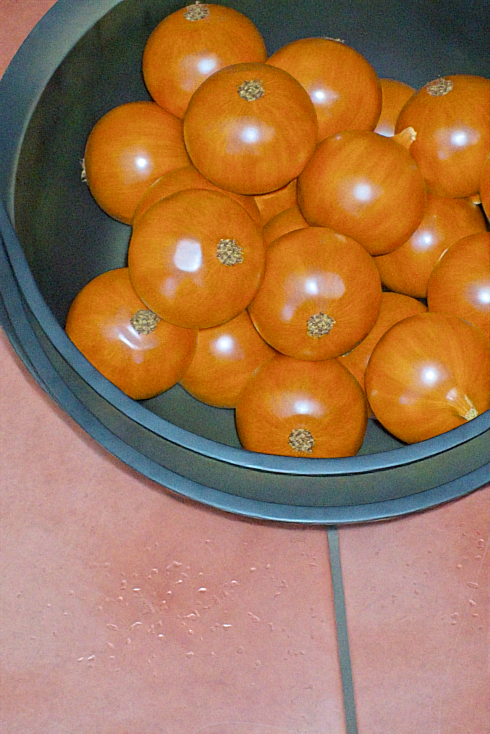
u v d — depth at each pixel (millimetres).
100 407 1071
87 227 1234
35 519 1189
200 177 1136
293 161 1103
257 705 1142
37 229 1187
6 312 1089
